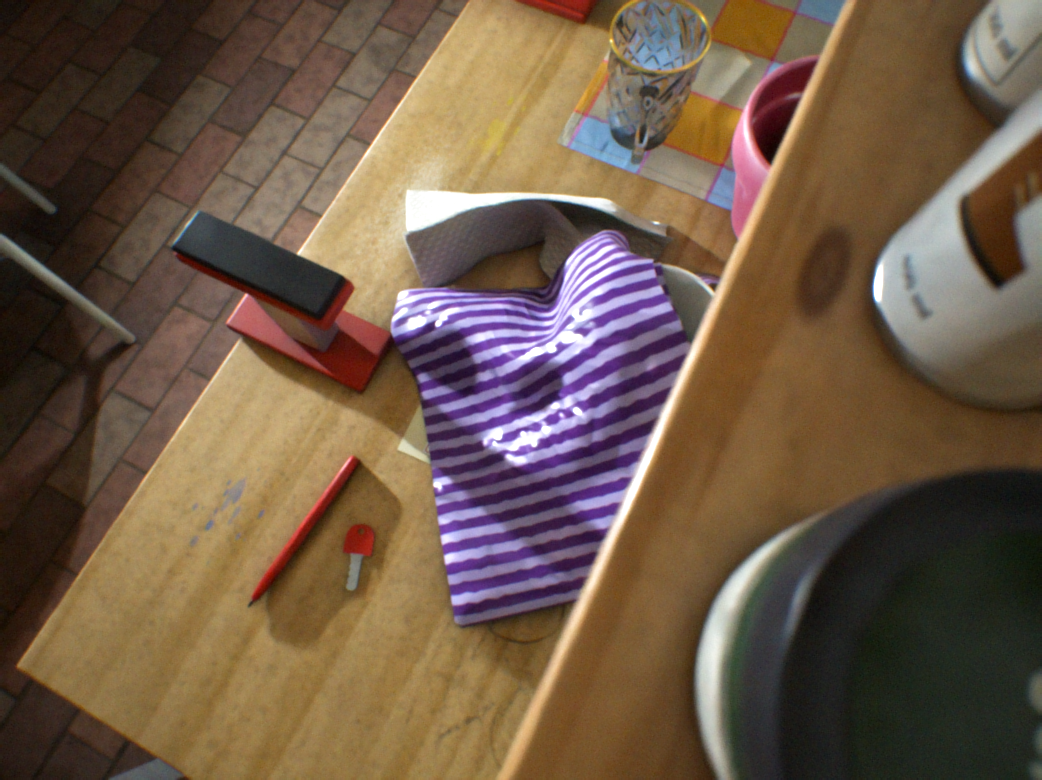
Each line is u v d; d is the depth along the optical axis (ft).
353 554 1.664
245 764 1.521
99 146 5.687
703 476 0.535
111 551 1.691
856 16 0.688
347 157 5.573
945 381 0.536
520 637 1.594
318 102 5.776
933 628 0.302
